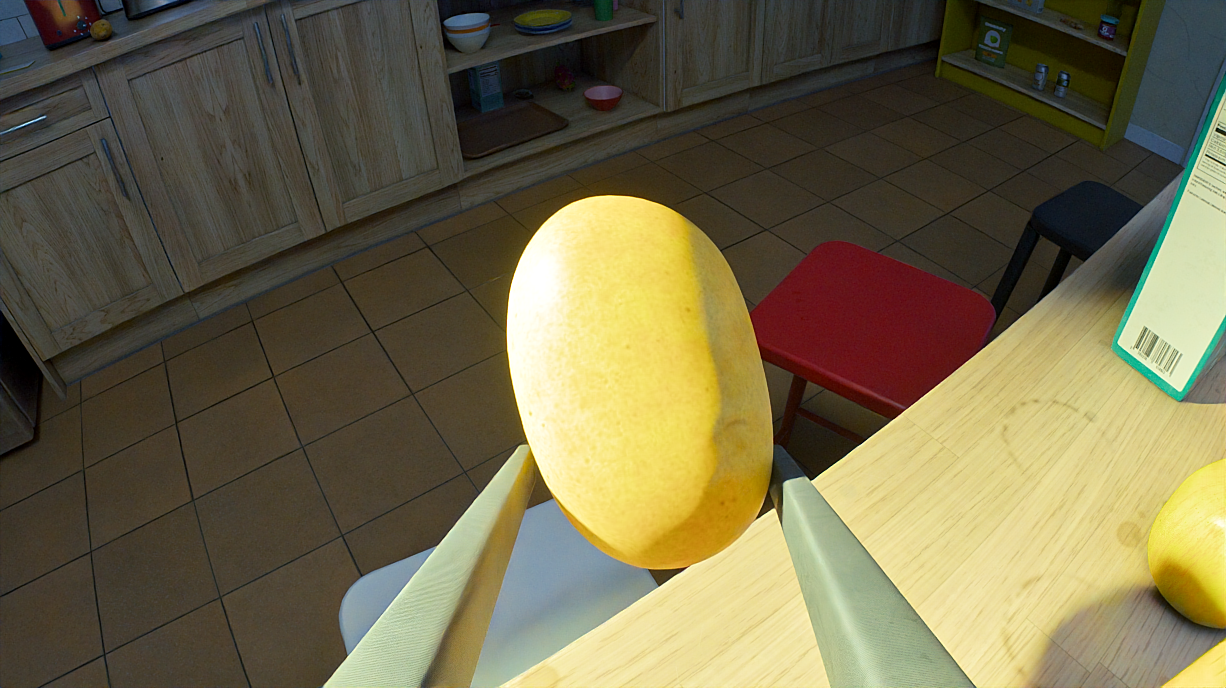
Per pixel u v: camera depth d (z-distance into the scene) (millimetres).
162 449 1561
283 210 1891
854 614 107
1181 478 330
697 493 156
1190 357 356
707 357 160
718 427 157
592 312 161
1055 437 362
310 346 1845
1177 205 335
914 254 2082
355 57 1780
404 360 1790
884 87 3156
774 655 281
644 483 156
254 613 1234
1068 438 361
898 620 104
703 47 2493
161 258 1714
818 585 123
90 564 1291
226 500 1446
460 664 107
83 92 1363
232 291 1971
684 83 2537
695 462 155
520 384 169
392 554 1349
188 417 1646
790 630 290
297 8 1598
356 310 1959
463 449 1558
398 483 1487
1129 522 313
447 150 2111
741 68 2662
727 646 286
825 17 2765
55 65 1257
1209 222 319
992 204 2315
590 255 166
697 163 2555
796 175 2472
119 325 1776
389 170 2036
